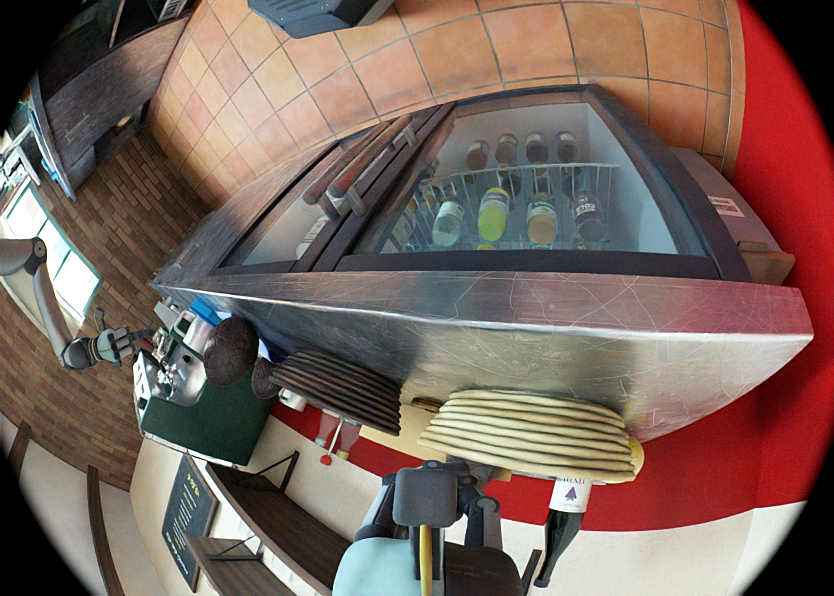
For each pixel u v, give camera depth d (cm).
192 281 45.0
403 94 77.8
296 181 68.5
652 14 21.4
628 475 12.8
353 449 70.7
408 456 64.2
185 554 47.9
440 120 51.1
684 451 33.4
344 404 26.3
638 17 25.3
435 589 5.5
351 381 28.7
